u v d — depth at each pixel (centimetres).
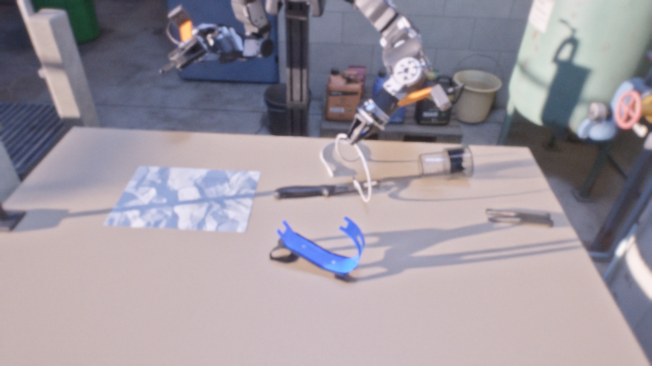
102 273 86.0
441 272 88.9
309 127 285.2
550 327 79.7
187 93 315.8
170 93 315.0
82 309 79.5
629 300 136.6
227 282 85.2
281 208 102.2
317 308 81.3
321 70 301.7
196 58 111.3
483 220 101.2
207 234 95.0
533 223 99.7
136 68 344.9
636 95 159.5
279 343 75.5
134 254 90.0
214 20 302.9
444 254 92.7
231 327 77.6
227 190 106.6
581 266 91.3
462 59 293.9
